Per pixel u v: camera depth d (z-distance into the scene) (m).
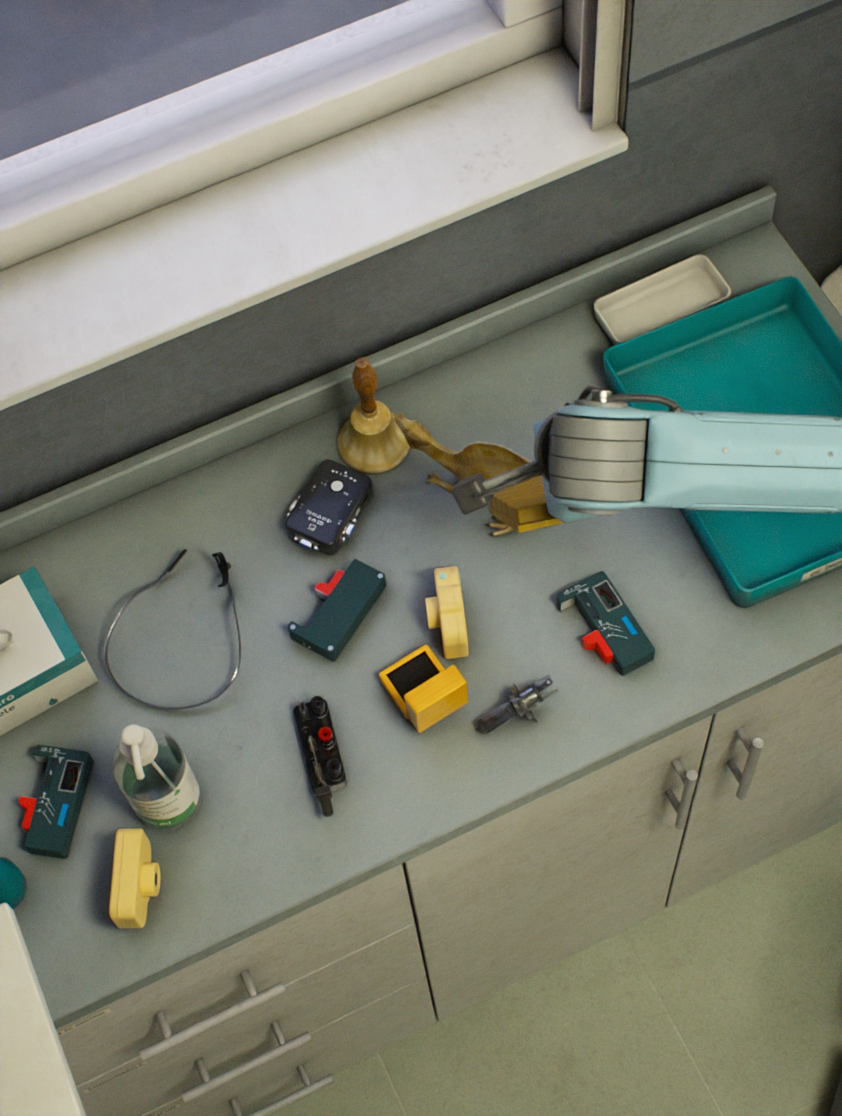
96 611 1.789
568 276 1.899
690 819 2.038
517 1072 2.373
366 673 1.737
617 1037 2.388
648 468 1.265
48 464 1.778
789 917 2.454
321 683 1.734
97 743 1.717
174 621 1.778
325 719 1.703
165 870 1.649
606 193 1.828
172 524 1.834
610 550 1.788
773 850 2.374
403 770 1.684
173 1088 1.987
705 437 1.260
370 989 2.019
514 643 1.743
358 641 1.754
